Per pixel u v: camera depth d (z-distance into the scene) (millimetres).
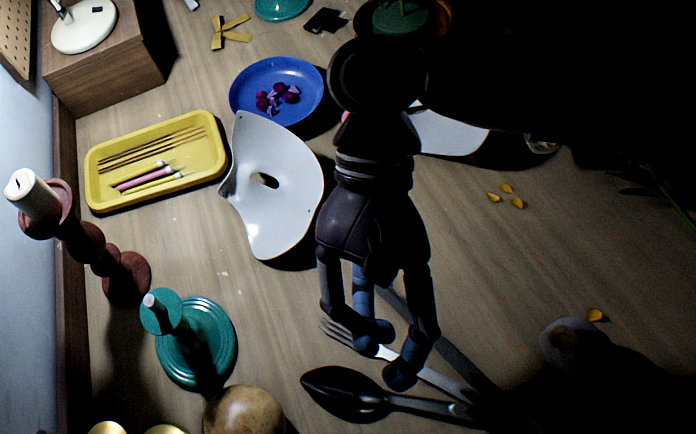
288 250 607
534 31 1521
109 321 652
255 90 774
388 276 323
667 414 393
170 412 552
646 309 436
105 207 749
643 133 302
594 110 305
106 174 814
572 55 318
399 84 366
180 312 500
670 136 295
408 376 389
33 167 728
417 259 376
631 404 405
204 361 557
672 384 402
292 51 806
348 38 772
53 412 540
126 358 612
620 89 293
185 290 633
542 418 422
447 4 667
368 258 331
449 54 350
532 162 549
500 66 331
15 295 559
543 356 446
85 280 708
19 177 503
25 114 774
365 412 470
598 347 404
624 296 447
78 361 601
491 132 588
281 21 859
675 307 429
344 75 389
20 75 779
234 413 475
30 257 621
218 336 570
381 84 372
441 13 692
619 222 482
